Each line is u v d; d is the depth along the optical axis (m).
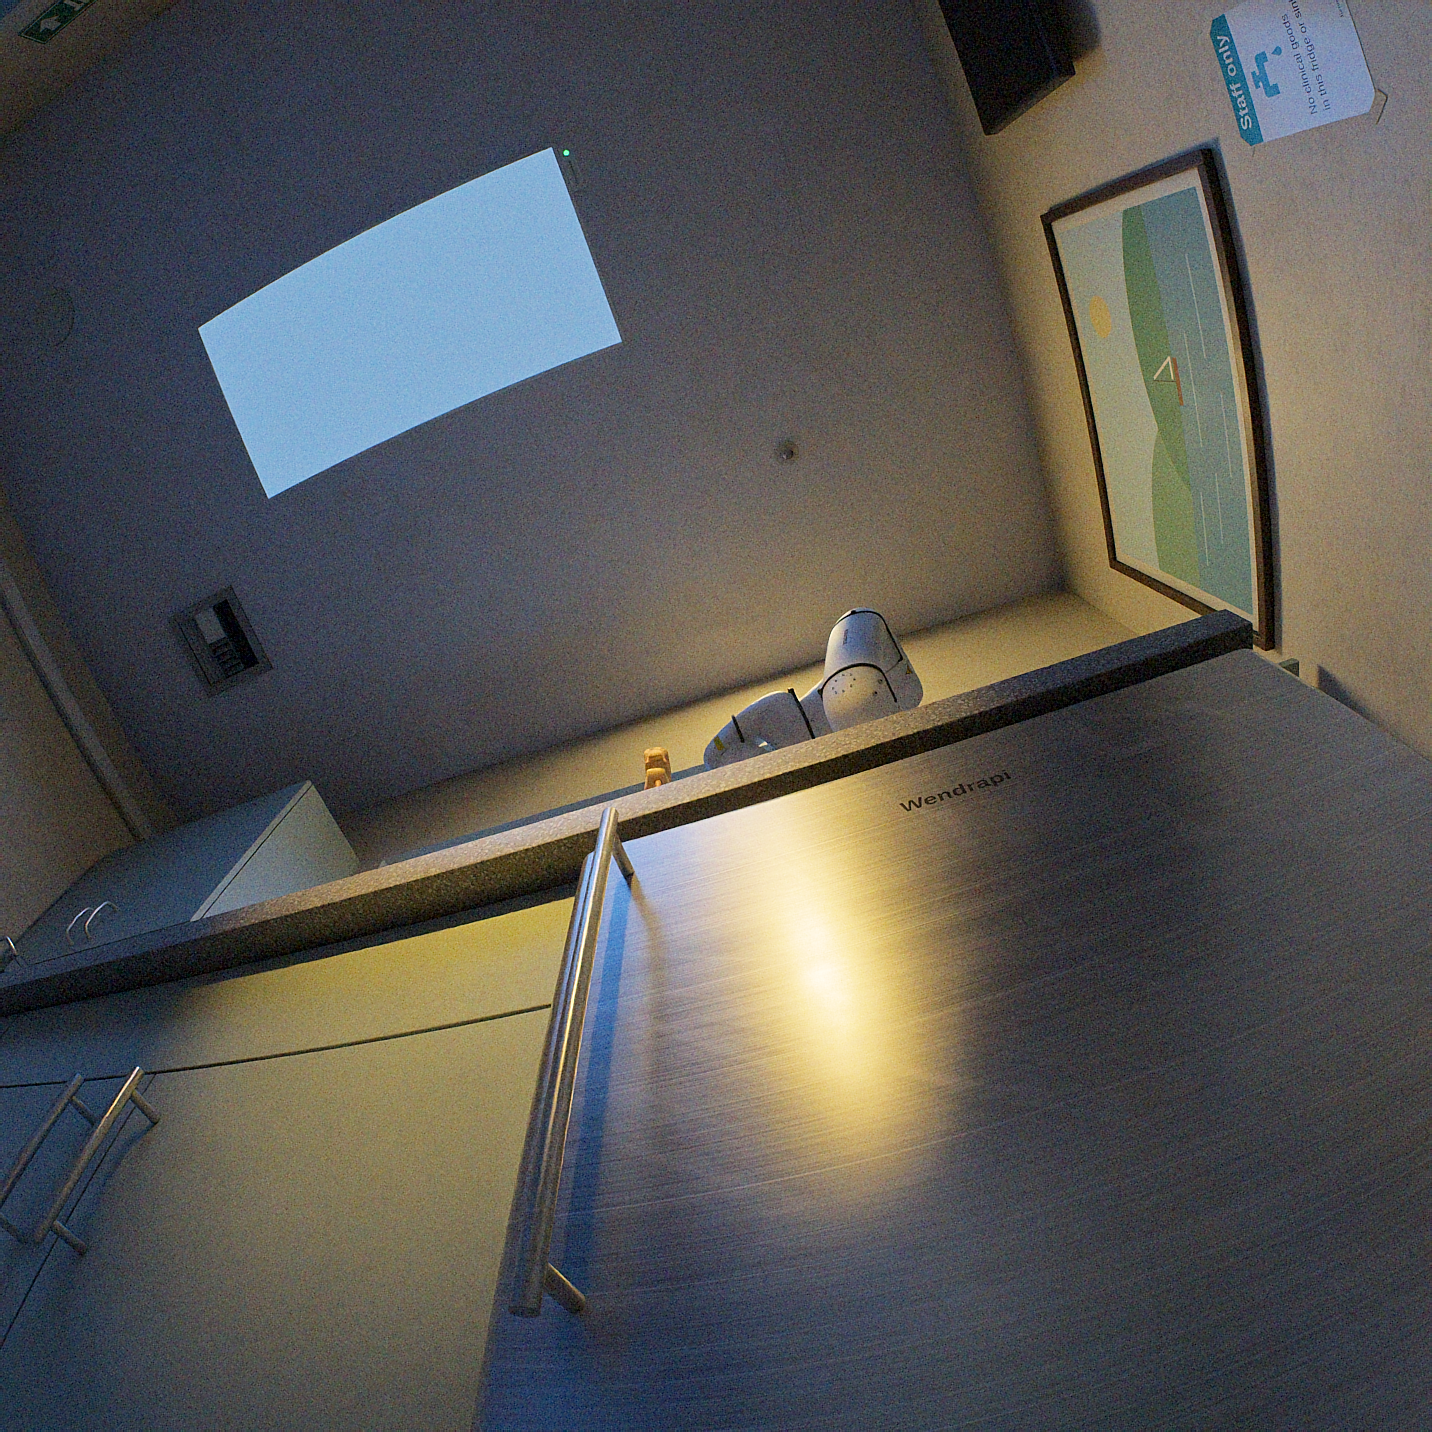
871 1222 0.249
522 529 2.180
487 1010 0.494
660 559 2.231
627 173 1.757
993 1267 0.217
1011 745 0.502
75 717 2.171
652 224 1.821
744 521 2.187
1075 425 1.790
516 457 2.089
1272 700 0.434
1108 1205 0.220
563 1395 0.215
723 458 2.107
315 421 2.004
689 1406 0.202
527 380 1.988
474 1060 0.452
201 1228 0.364
